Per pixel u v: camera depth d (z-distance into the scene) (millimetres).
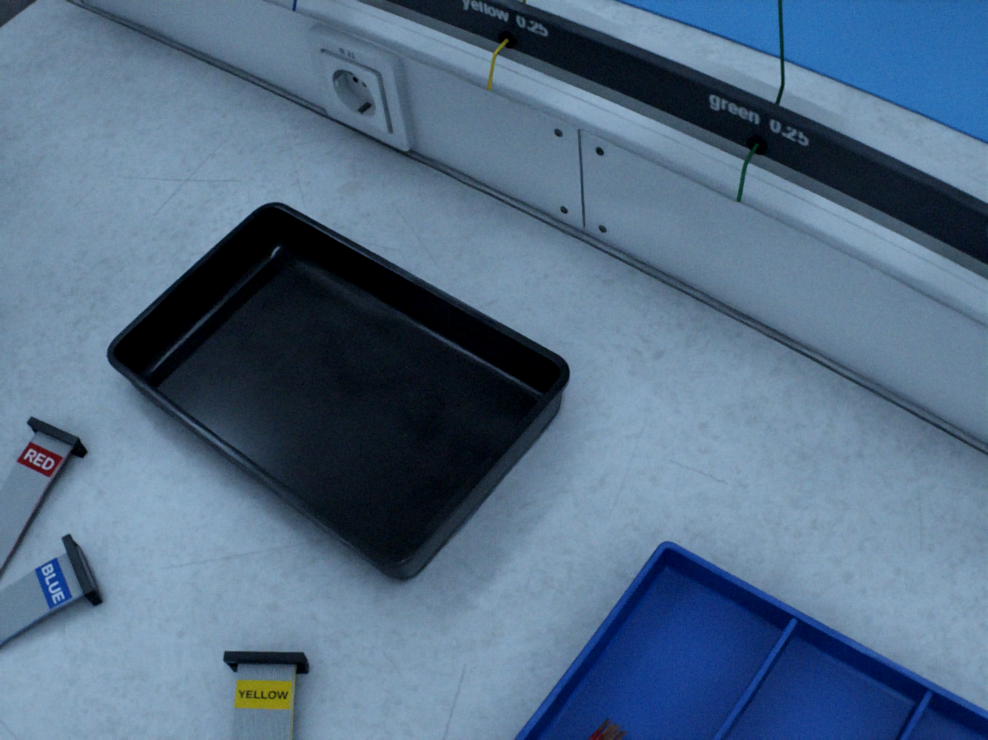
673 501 614
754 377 658
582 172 692
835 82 810
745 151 685
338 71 768
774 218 606
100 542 629
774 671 544
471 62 696
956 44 827
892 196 494
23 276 767
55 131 864
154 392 647
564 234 738
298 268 739
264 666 565
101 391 696
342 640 582
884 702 526
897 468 611
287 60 816
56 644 590
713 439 635
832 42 835
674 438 638
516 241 738
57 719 562
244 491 642
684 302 696
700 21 861
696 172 623
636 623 569
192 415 675
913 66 812
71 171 830
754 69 825
